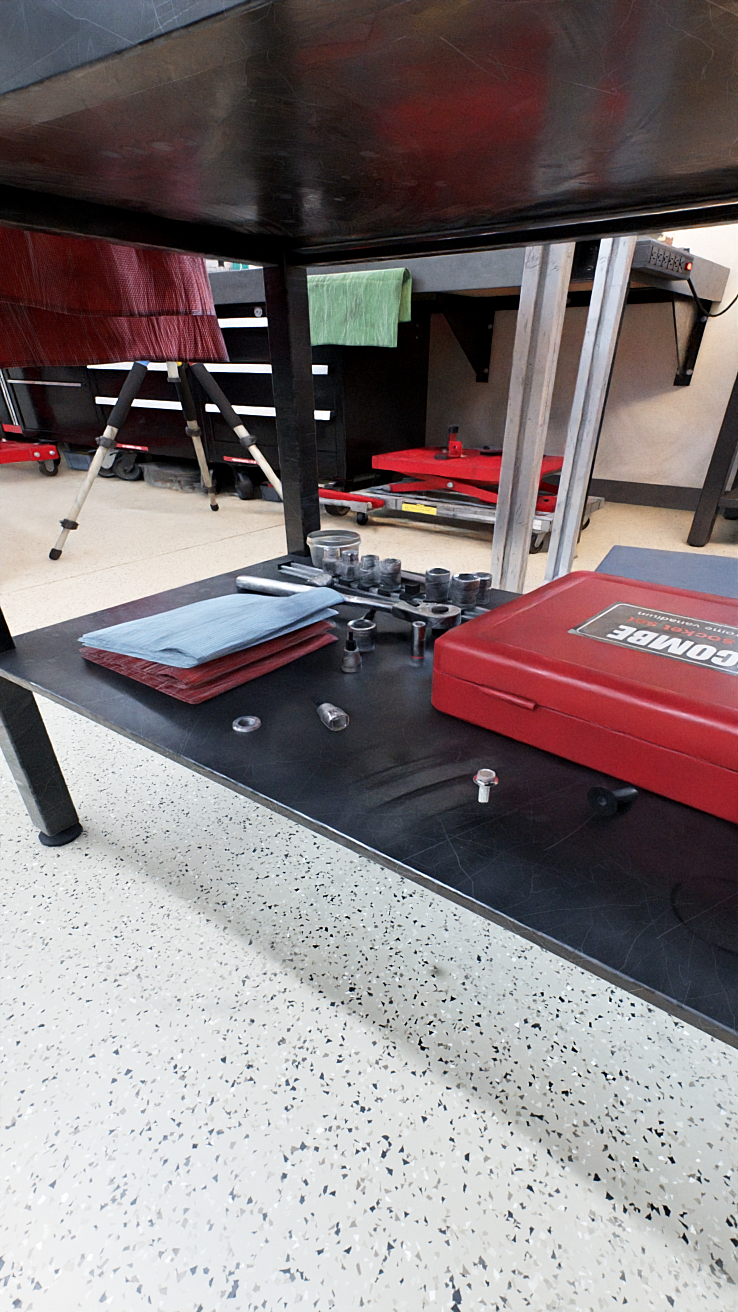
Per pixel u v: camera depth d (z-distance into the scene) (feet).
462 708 1.537
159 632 1.802
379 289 5.354
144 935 1.992
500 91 0.948
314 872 2.231
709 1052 1.678
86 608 4.575
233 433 7.545
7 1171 1.447
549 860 1.135
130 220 1.823
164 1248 1.329
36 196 1.633
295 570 2.608
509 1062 1.646
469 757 1.426
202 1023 1.735
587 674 1.318
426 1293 1.272
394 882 2.190
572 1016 1.758
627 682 1.284
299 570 2.600
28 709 2.060
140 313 2.200
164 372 7.738
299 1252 1.321
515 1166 1.448
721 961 0.952
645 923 1.012
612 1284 1.288
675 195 1.542
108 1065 1.640
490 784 1.236
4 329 1.987
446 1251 1.323
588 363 3.299
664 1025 1.740
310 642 1.952
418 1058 1.653
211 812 2.522
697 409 7.080
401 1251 1.323
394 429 7.241
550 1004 1.789
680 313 6.161
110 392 8.490
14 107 0.876
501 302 7.704
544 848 1.163
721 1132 1.517
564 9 0.742
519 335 2.343
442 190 1.476
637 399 7.370
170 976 1.863
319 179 1.390
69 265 2.015
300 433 2.580
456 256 5.071
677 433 7.296
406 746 1.465
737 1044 0.860
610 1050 1.677
